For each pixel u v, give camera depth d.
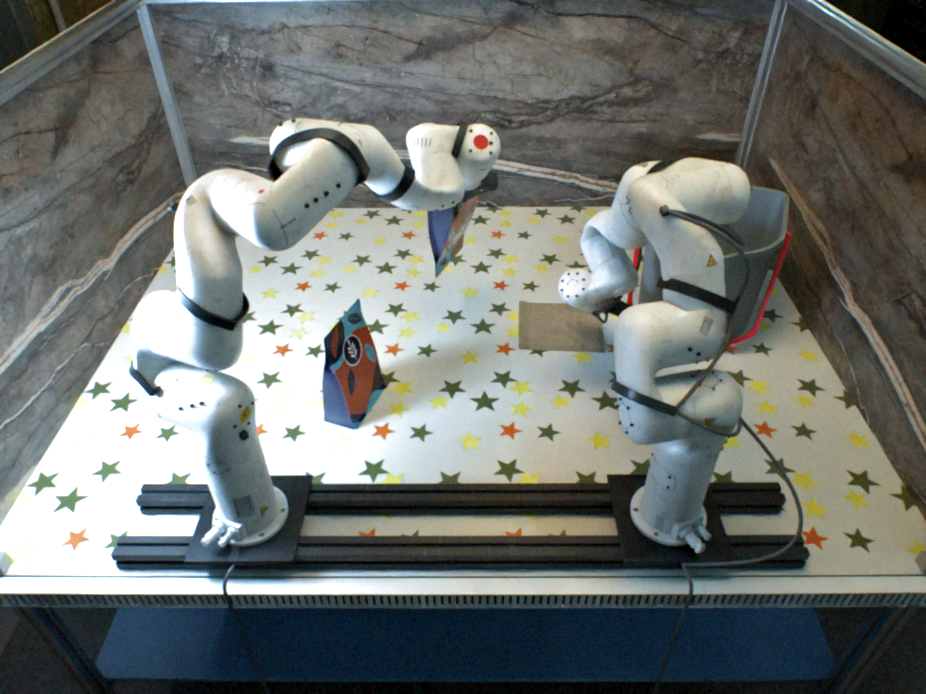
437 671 1.499
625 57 1.837
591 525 1.220
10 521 1.237
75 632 1.815
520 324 1.654
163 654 1.533
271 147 0.955
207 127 1.964
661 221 0.938
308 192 0.881
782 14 1.744
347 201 2.111
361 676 1.492
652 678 1.482
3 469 1.240
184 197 0.914
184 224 0.899
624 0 1.748
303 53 1.834
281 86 1.890
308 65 1.854
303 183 0.874
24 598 1.143
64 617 1.848
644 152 2.005
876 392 1.367
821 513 1.233
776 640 1.543
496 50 1.827
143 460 1.346
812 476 1.299
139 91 1.759
